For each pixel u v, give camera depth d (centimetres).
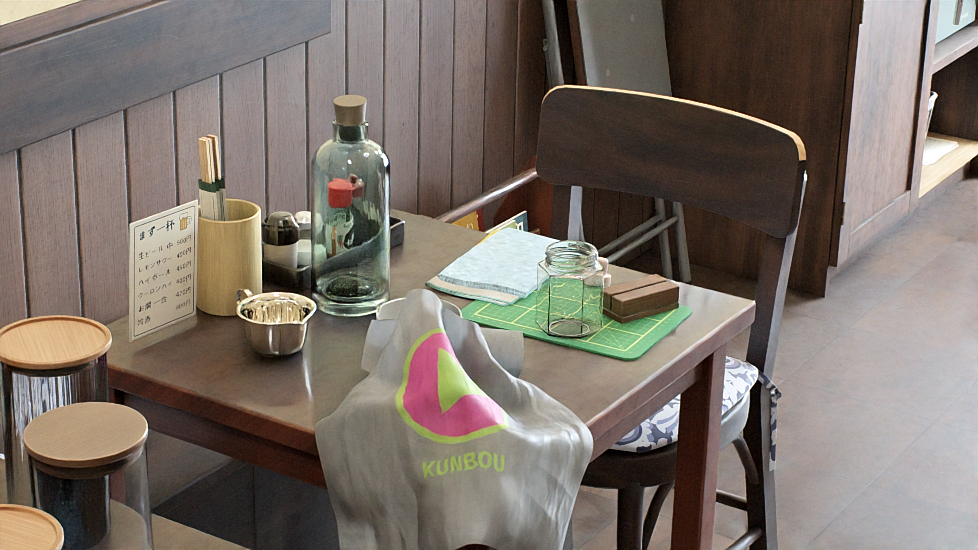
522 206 393.1
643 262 457.9
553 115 308.3
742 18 432.3
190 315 250.6
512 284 260.4
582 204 432.7
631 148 306.9
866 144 439.4
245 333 242.8
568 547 341.4
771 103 434.8
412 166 374.4
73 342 197.5
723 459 373.6
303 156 345.6
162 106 312.3
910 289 447.4
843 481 367.0
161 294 245.4
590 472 277.3
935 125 515.9
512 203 394.2
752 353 301.0
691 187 303.6
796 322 429.9
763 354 300.1
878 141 445.0
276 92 335.4
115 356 242.0
